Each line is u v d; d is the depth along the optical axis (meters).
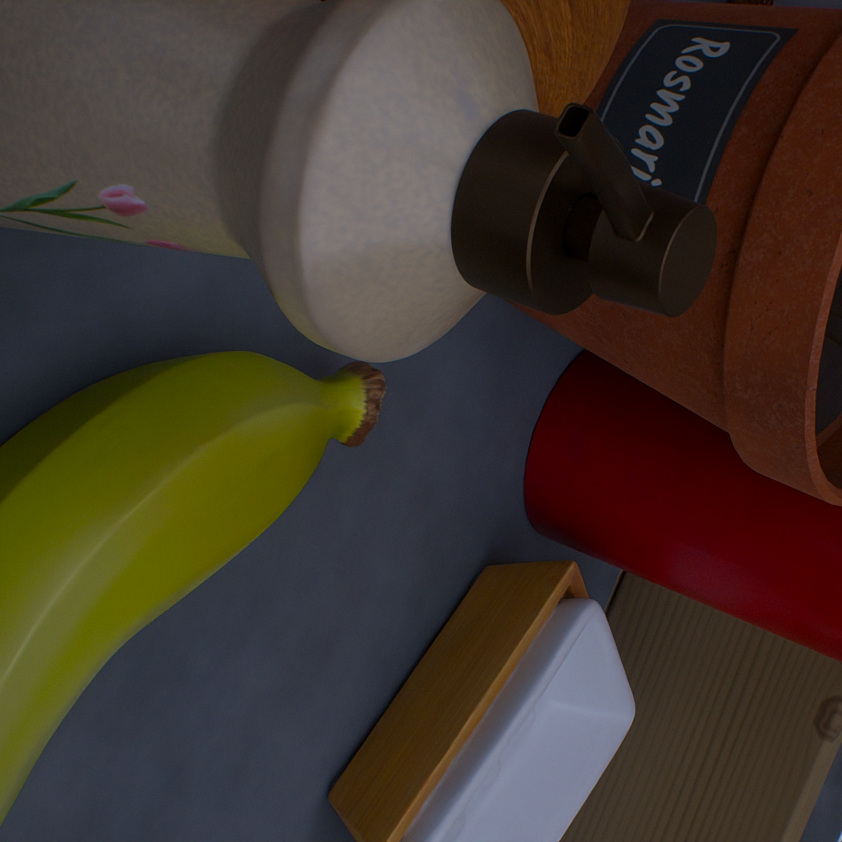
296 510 0.525
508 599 0.615
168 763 0.516
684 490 0.602
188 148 0.304
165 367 0.420
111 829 0.504
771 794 0.697
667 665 0.725
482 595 0.623
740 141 0.482
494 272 0.289
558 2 0.419
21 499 0.386
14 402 0.413
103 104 0.308
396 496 0.570
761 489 0.590
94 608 0.391
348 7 0.284
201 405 0.413
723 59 0.498
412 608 0.604
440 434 0.579
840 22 0.497
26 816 0.471
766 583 0.593
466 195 0.286
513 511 0.640
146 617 0.406
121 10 0.308
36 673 0.384
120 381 0.420
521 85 0.302
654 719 0.723
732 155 0.483
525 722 0.651
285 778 0.574
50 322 0.414
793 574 0.585
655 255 0.276
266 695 0.547
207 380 0.420
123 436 0.399
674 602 0.729
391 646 0.601
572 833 0.728
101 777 0.492
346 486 0.543
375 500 0.560
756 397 0.490
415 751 0.588
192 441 0.405
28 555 0.382
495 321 0.583
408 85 0.283
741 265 0.474
